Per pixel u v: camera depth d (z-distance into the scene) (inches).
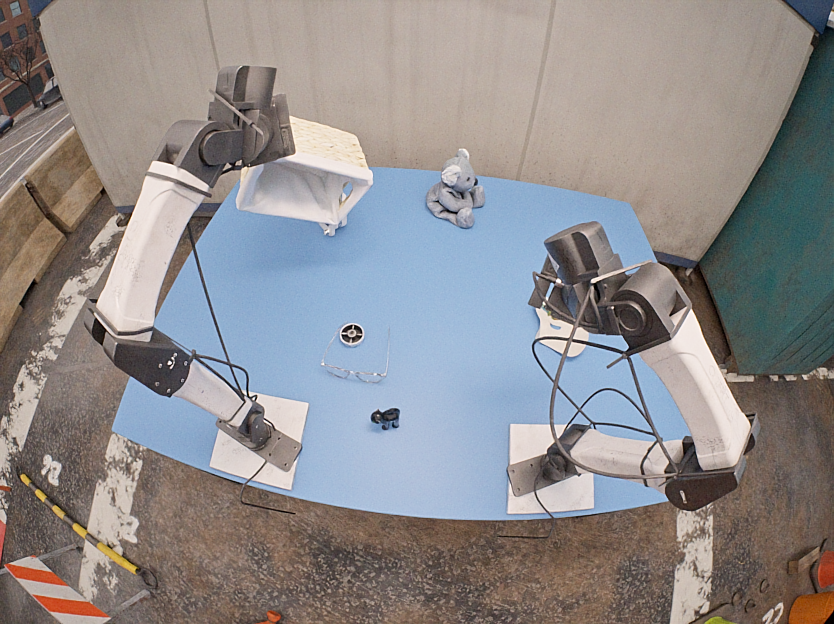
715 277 70.03
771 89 31.41
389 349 31.68
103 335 11.14
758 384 58.12
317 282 36.12
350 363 30.77
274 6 42.21
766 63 28.09
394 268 37.35
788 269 42.13
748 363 53.53
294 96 57.67
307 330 32.68
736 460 8.50
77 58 42.25
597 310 12.51
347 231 40.69
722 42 30.39
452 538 46.23
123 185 77.88
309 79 54.59
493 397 28.97
